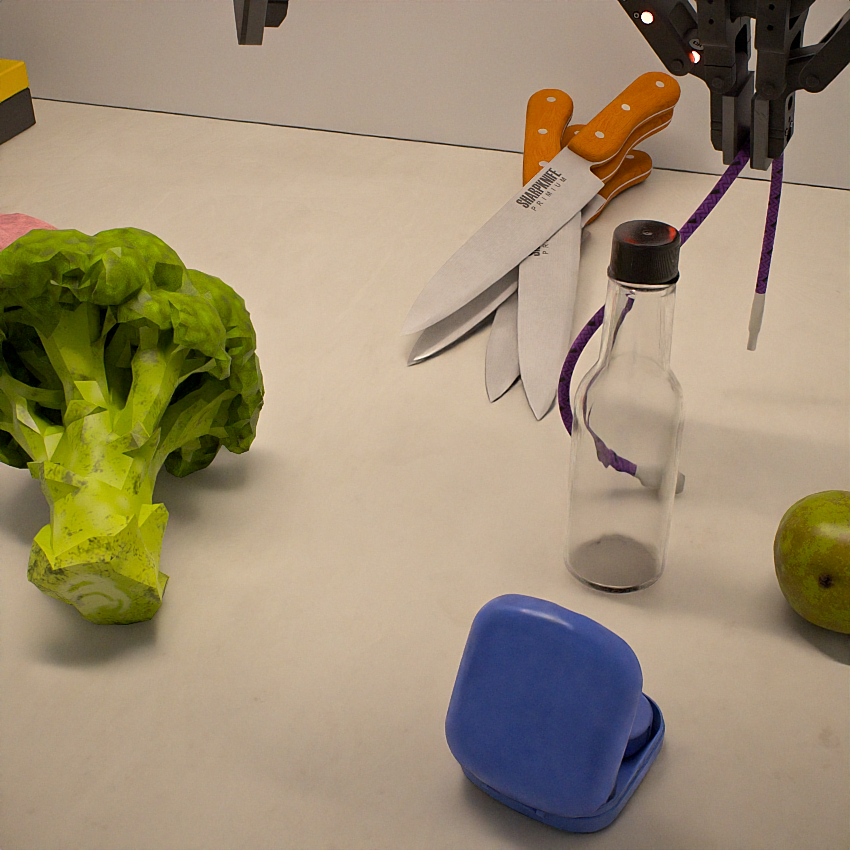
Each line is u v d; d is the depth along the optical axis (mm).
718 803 462
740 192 931
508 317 752
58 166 980
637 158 937
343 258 842
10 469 640
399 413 682
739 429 667
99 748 485
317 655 527
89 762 479
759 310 657
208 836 451
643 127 890
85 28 1060
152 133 1039
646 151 966
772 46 503
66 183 952
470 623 543
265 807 461
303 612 549
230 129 1046
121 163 985
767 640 533
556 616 432
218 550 585
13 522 604
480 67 971
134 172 969
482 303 758
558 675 428
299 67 1019
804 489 623
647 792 466
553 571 571
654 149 963
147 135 1035
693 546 586
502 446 655
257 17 362
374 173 965
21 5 1068
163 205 916
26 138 1031
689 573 570
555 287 753
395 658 525
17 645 533
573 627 428
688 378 711
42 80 1101
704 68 536
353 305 786
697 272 822
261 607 552
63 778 473
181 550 585
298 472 637
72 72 1088
